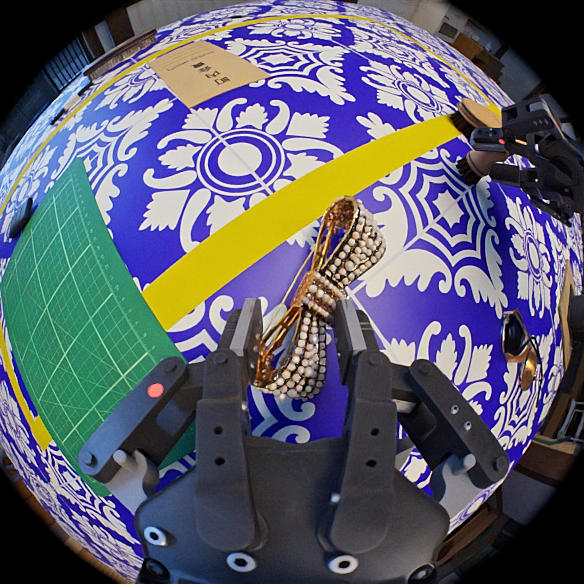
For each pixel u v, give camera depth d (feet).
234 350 0.286
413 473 0.456
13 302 0.411
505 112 0.220
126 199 0.482
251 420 0.454
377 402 0.192
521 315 0.506
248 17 0.638
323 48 0.596
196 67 0.540
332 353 0.477
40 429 0.377
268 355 0.405
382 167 0.529
